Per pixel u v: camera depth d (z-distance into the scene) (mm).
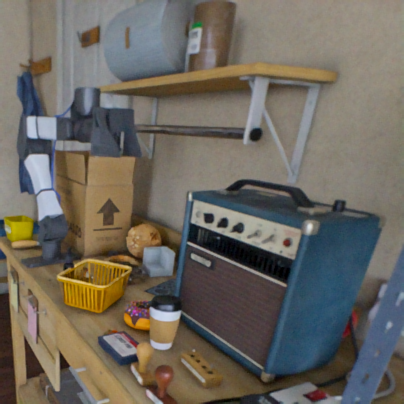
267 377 703
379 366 492
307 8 905
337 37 855
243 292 736
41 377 1813
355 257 655
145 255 1236
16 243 1416
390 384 726
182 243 869
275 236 650
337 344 749
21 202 3088
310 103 928
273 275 664
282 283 649
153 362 778
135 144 903
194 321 884
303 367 735
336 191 910
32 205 3133
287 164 976
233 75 838
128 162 1279
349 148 868
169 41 1064
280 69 802
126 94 1417
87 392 849
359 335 913
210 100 1230
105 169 1262
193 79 950
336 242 618
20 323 1586
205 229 803
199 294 857
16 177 2992
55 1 2194
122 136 1733
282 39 974
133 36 1154
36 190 1251
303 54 931
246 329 744
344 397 541
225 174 1221
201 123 1283
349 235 624
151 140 1546
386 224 824
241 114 1127
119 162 1268
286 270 708
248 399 590
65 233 1258
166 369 627
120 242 1405
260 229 679
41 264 1269
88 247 1364
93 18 1832
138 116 1614
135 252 1342
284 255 642
